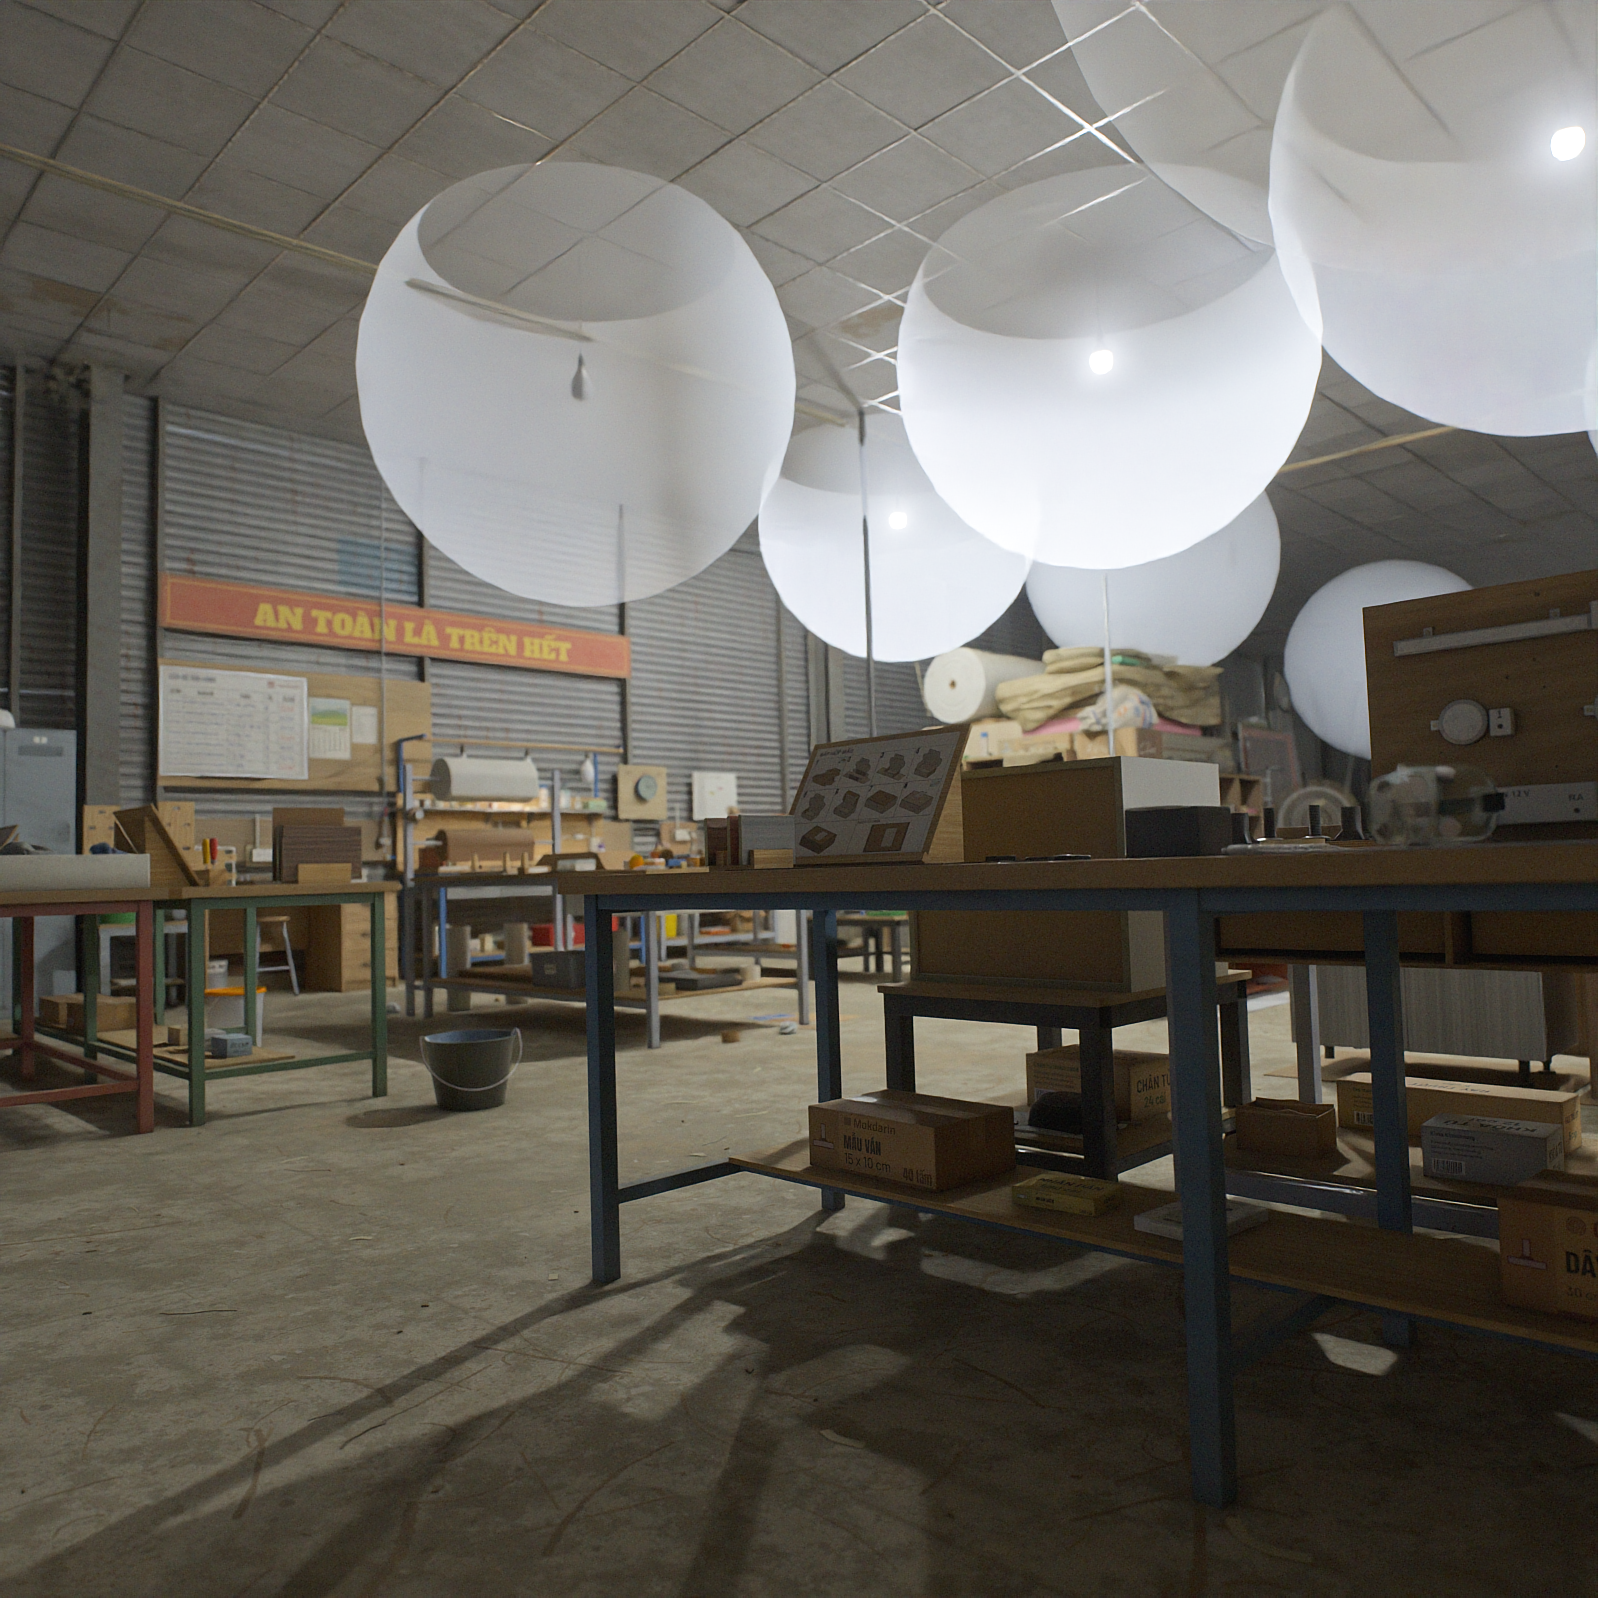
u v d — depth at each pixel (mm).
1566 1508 1388
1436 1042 3958
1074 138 5851
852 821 2644
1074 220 6617
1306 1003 2769
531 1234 2632
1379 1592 1246
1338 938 2233
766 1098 4140
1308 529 13079
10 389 7997
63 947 7529
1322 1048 4810
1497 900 1233
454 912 10056
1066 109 5616
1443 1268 1703
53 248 6531
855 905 1867
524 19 4912
